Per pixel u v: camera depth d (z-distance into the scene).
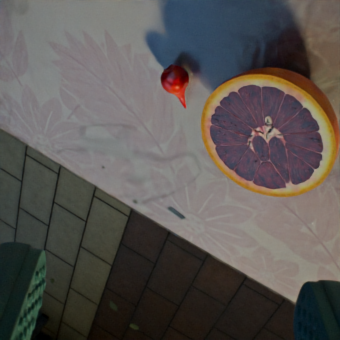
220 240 0.376
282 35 0.278
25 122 0.399
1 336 0.106
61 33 0.340
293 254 0.354
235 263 0.382
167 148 0.353
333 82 0.280
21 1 0.340
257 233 0.358
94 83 0.350
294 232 0.344
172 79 0.303
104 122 0.364
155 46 0.316
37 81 0.371
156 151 0.358
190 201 0.369
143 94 0.338
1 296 0.116
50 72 0.362
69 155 0.397
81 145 0.386
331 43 0.269
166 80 0.305
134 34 0.317
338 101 0.284
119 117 0.356
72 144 0.389
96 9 0.319
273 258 0.364
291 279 0.367
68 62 0.350
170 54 0.314
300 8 0.266
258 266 0.374
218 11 0.287
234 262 0.382
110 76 0.342
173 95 0.329
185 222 0.382
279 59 0.286
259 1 0.274
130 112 0.350
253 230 0.358
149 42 0.316
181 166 0.356
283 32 0.277
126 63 0.331
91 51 0.338
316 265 0.351
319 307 0.129
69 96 0.366
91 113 0.365
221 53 0.300
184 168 0.356
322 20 0.265
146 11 0.306
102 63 0.339
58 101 0.373
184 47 0.308
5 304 0.114
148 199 0.385
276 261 0.364
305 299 0.137
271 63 0.290
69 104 0.370
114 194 0.398
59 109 0.376
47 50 0.352
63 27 0.337
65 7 0.328
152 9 0.303
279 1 0.269
